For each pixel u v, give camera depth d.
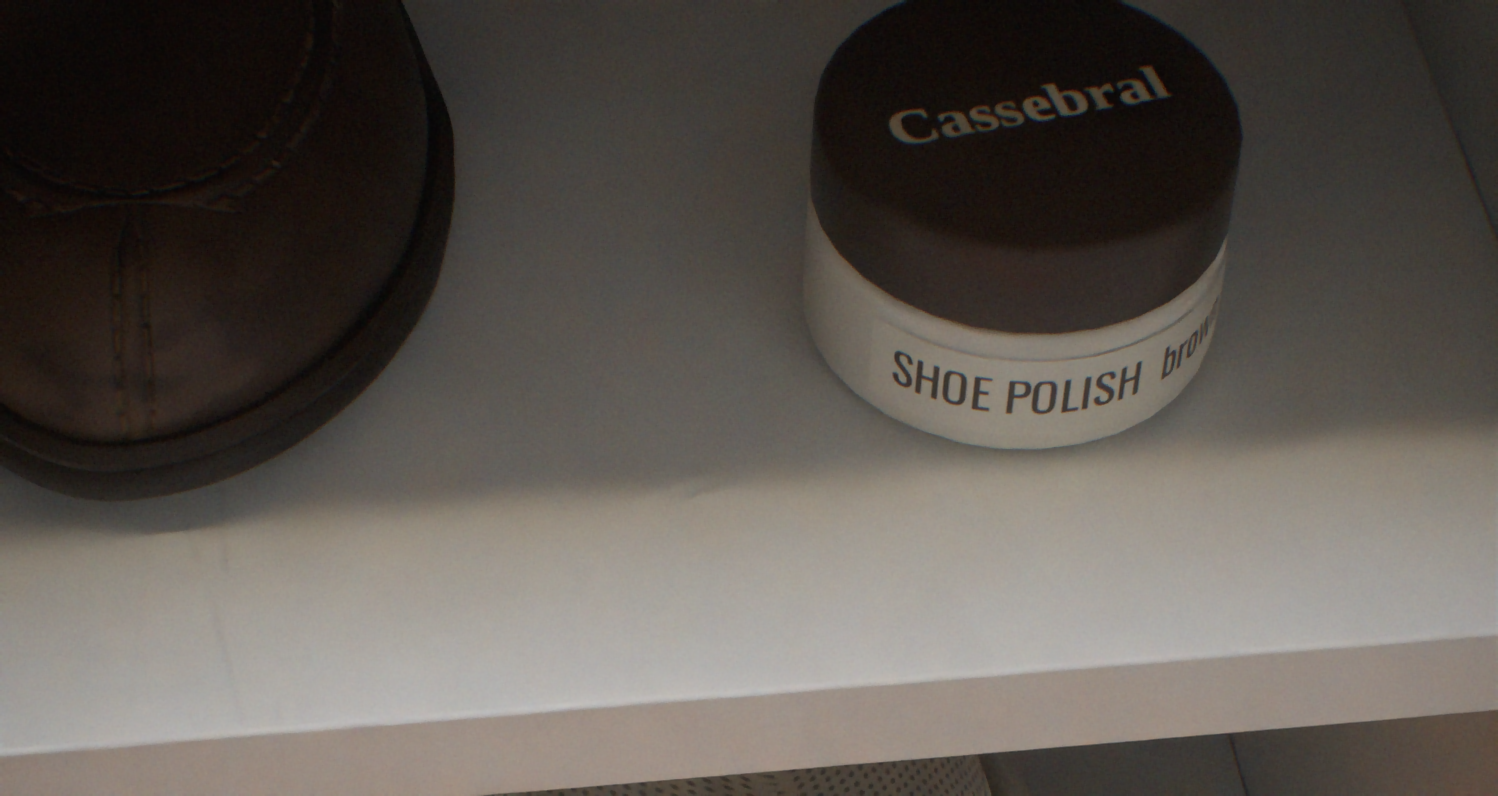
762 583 0.563
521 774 0.555
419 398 0.585
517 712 0.545
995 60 0.578
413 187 0.591
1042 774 0.815
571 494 0.573
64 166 0.558
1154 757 0.819
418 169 0.594
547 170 0.621
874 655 0.555
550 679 0.549
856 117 0.568
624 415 0.585
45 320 0.547
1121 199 0.559
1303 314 0.606
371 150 0.579
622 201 0.616
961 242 0.552
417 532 0.567
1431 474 0.584
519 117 0.629
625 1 0.650
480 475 0.575
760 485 0.576
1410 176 0.629
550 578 0.562
